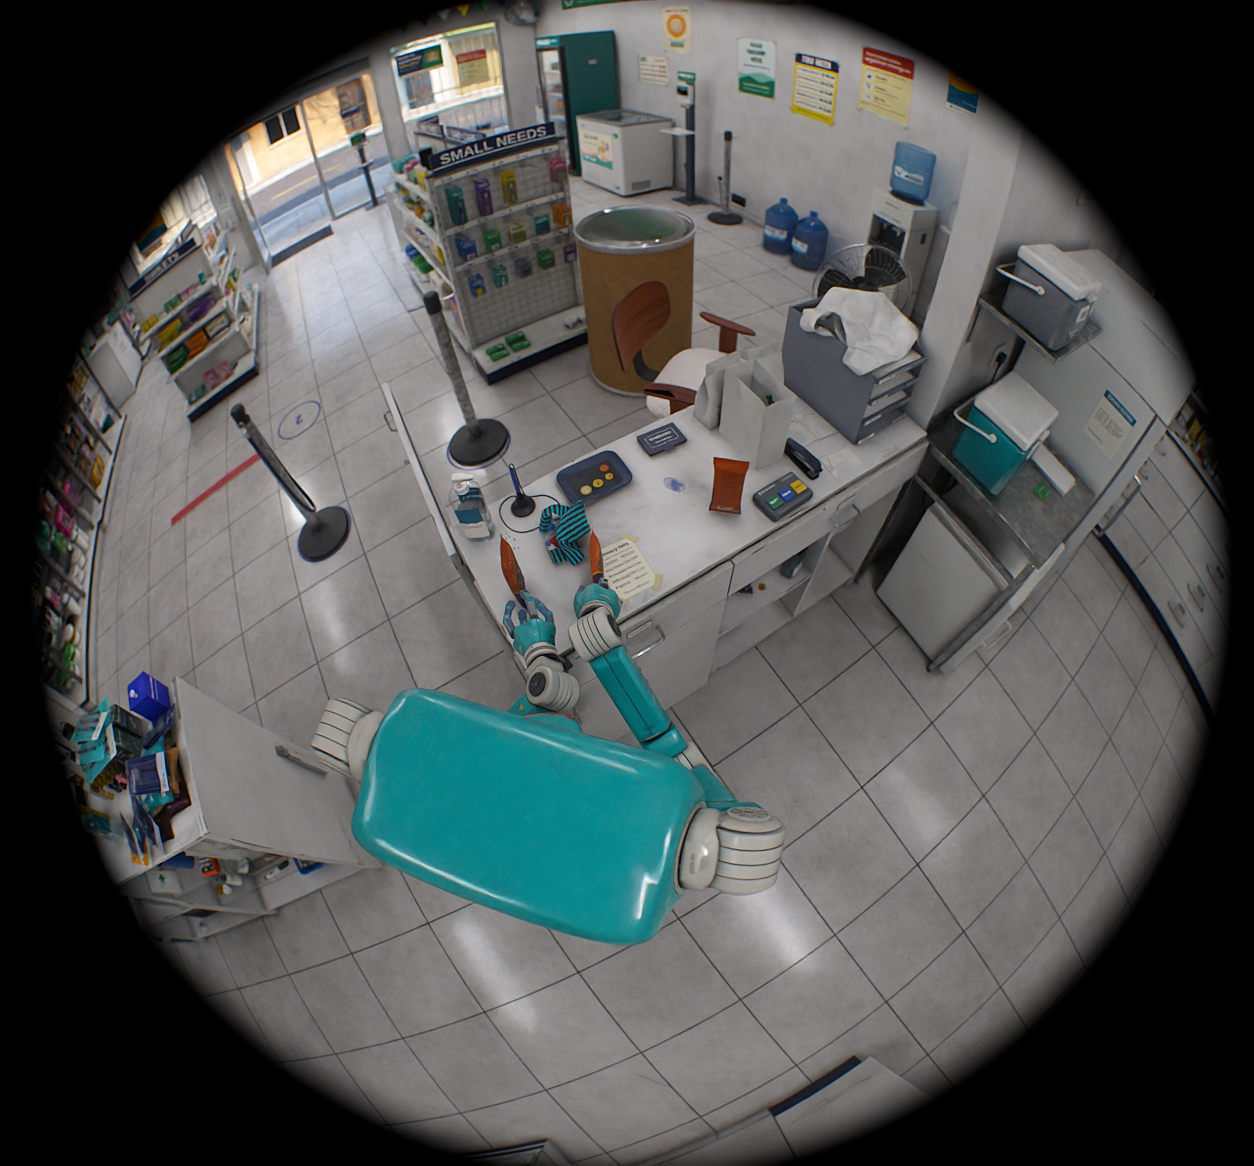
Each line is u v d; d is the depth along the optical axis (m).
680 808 0.588
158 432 3.248
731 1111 1.193
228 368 3.131
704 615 1.420
